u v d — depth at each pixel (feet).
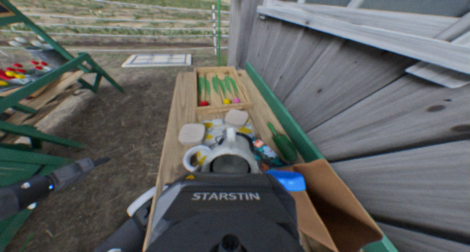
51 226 2.499
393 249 0.890
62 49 3.450
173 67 8.084
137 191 3.028
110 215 2.679
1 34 9.645
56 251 2.273
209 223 0.175
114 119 4.608
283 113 1.942
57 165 2.996
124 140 4.007
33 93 2.961
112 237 2.151
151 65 7.899
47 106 3.948
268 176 0.417
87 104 5.080
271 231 0.175
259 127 1.994
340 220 0.962
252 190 0.342
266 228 0.178
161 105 5.344
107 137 4.044
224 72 3.292
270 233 0.171
